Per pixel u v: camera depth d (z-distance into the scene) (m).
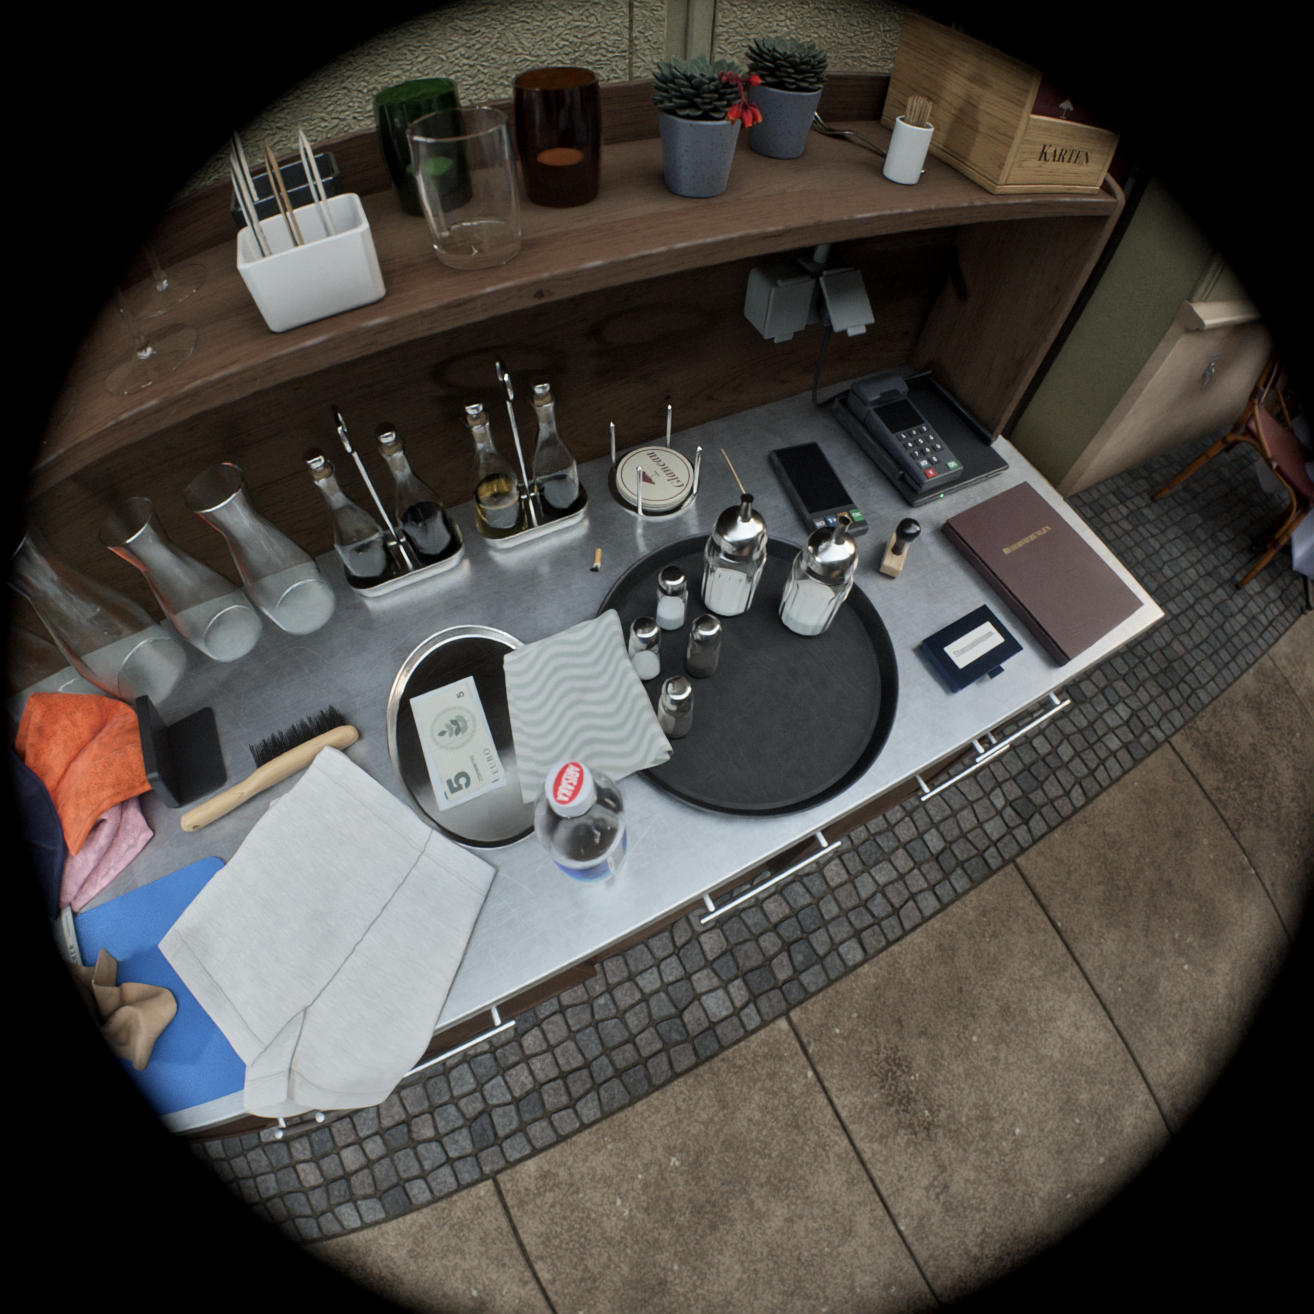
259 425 0.564
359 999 0.502
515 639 0.675
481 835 0.580
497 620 0.702
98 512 0.531
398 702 0.640
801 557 0.627
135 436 0.331
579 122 0.484
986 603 0.752
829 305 0.695
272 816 0.567
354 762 0.612
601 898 0.563
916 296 0.860
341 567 0.728
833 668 0.688
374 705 0.643
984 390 0.864
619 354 0.714
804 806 0.591
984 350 0.835
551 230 0.422
